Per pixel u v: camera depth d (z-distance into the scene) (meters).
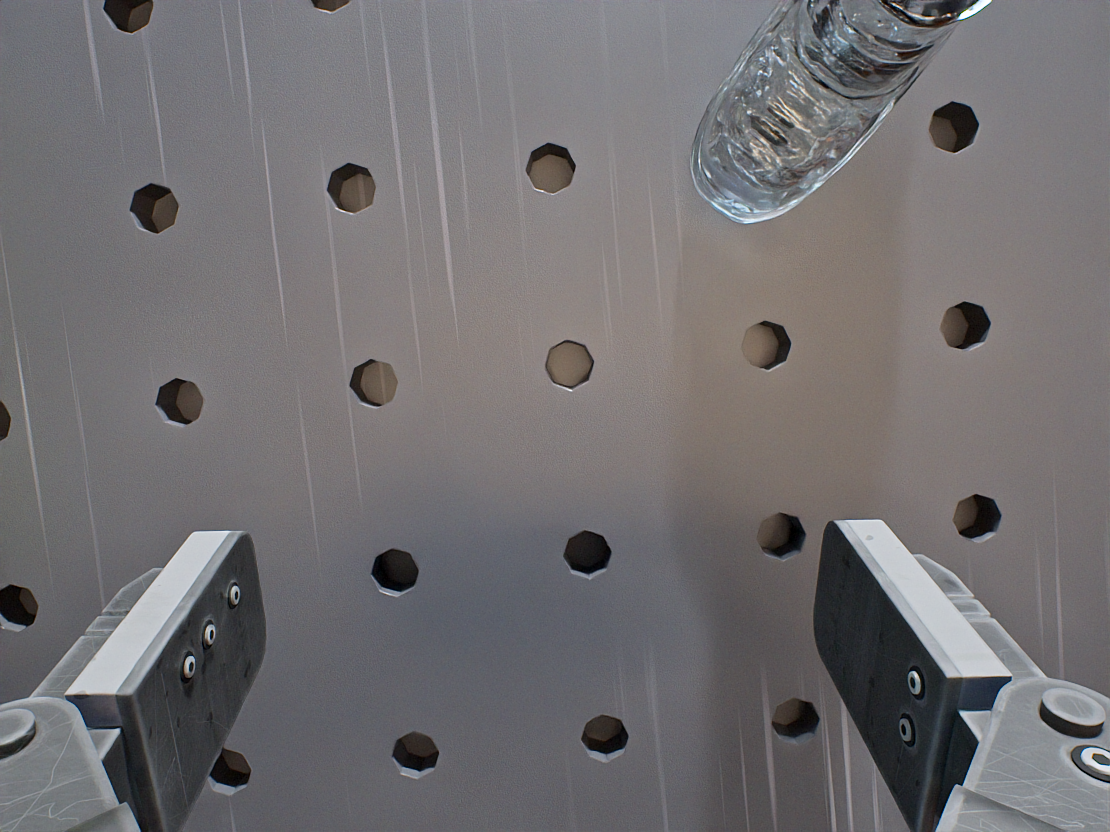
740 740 0.224
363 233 0.215
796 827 0.225
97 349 0.218
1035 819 0.061
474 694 0.224
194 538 0.113
